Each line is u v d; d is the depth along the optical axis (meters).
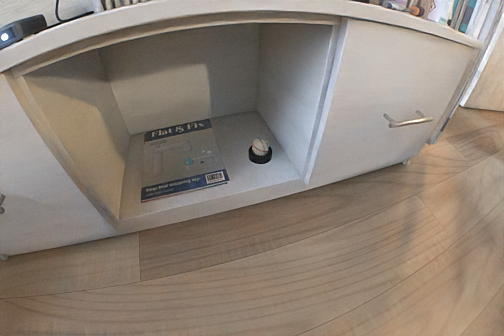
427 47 0.307
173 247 0.474
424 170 0.644
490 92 0.971
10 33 0.176
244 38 0.542
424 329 0.319
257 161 0.544
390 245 0.465
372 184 0.603
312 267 0.441
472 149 0.744
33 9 0.312
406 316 0.346
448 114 0.561
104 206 0.388
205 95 0.638
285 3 0.206
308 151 0.456
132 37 0.210
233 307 0.386
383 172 0.637
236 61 0.587
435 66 0.348
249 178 0.517
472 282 0.366
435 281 0.387
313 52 0.337
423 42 0.297
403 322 0.338
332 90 0.335
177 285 0.413
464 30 1.116
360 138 0.447
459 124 0.896
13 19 0.301
